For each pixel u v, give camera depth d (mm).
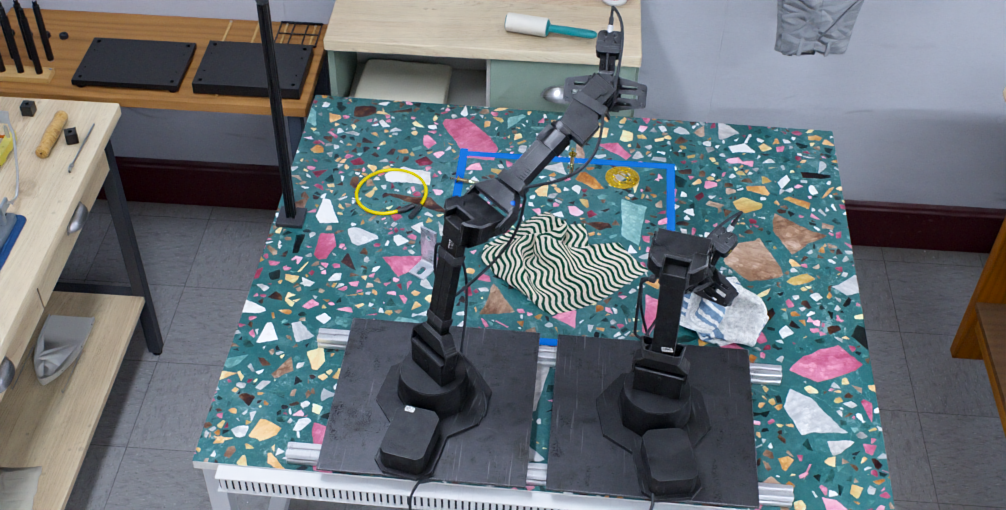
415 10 3198
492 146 2958
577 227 2752
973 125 3552
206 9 3465
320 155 2923
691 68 3485
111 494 3166
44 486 2882
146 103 3208
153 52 3304
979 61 3399
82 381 3115
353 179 2861
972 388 3471
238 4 3445
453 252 2096
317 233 2726
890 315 3672
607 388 2357
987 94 3473
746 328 2499
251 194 3928
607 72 2195
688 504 2222
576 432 2291
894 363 3534
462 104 3404
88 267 3764
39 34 3406
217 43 3321
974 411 3410
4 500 2851
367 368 2396
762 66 3462
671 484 2159
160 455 3258
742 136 3001
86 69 3243
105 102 3215
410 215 2756
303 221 2742
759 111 3572
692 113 3595
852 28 3083
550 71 3128
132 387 3424
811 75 3472
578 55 3069
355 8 3200
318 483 2246
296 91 3182
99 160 2940
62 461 2935
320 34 3428
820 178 2891
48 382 3109
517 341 2454
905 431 3356
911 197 3757
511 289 2609
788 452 2310
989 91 3466
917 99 3502
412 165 2901
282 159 2629
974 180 3693
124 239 3185
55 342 3206
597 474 2223
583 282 2618
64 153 2816
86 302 3314
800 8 3042
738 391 2369
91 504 3143
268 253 2677
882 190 3746
